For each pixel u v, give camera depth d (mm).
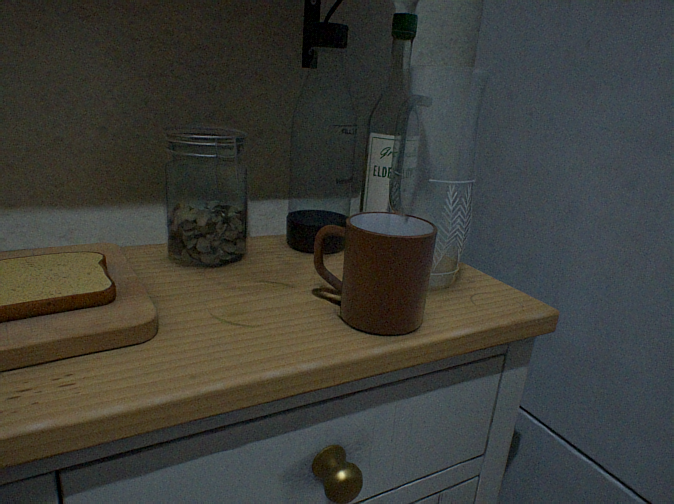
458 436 533
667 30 499
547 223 647
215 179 518
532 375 693
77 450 314
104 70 541
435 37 727
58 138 541
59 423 302
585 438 626
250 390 362
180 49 570
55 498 333
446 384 493
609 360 587
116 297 424
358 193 752
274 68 628
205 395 345
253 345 404
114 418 318
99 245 545
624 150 548
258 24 602
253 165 657
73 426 306
